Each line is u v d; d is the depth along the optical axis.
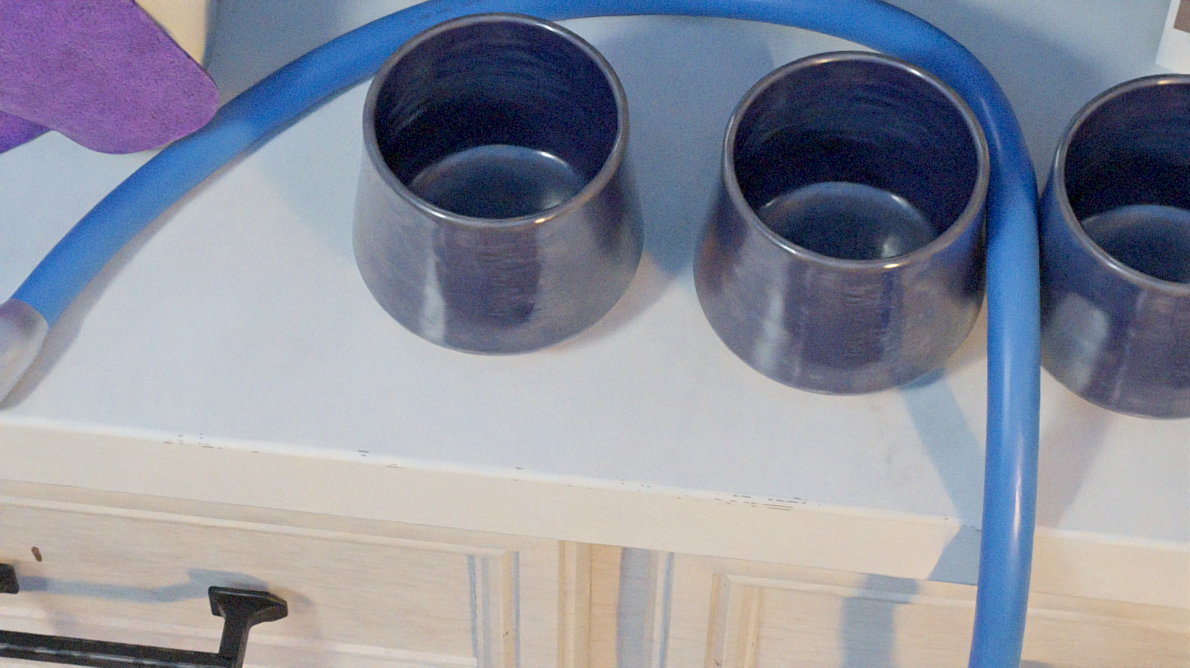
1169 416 0.979
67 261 1.001
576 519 1.003
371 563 1.111
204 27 1.034
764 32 1.073
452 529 1.067
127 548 1.122
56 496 1.079
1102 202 1.023
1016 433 0.954
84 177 1.039
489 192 1.028
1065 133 0.960
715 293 0.983
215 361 1.003
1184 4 1.044
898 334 0.964
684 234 1.031
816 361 0.971
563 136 1.027
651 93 1.060
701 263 0.990
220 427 0.991
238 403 0.996
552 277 0.965
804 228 1.023
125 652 1.112
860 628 1.110
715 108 1.057
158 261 1.022
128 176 1.039
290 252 1.025
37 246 1.024
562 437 0.991
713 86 1.061
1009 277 0.957
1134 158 1.009
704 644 1.116
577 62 0.981
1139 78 0.971
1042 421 0.997
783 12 1.050
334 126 1.051
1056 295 0.966
